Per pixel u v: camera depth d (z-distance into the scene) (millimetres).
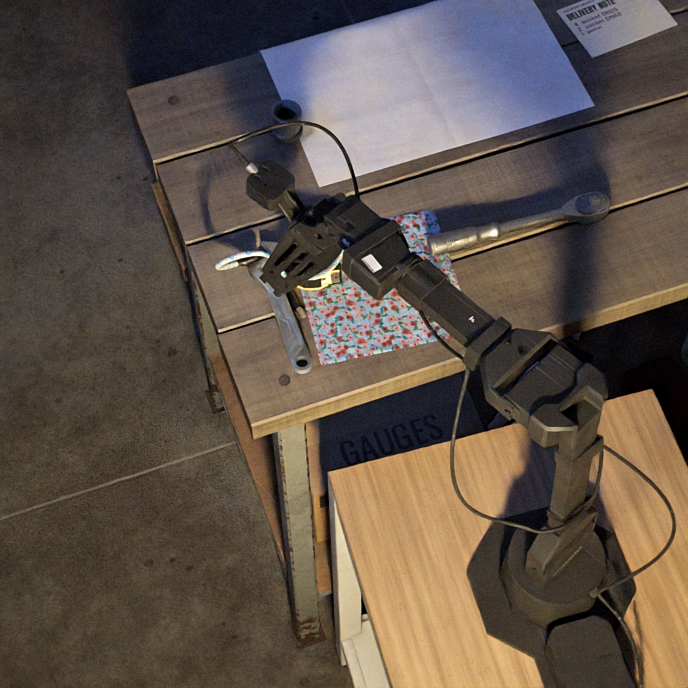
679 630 1932
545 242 2040
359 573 1979
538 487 2043
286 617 2667
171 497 2795
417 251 2034
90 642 2646
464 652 1920
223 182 2103
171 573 2714
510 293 1997
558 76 2198
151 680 2608
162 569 2718
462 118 2157
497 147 2130
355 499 2037
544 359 1636
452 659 1915
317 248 1797
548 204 2074
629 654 1916
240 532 2756
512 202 2077
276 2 3467
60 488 2808
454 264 2023
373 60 2217
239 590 2695
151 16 3448
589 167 2108
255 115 2166
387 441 2422
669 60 2214
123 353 2964
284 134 2123
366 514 2024
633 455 2067
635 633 1931
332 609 2674
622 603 1943
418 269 1693
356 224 1716
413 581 1972
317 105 2174
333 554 2255
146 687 2601
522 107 2167
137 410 2895
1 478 2820
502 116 2159
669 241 2039
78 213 3149
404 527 2014
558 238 2044
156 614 2672
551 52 2223
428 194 2086
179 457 2840
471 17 2261
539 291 1998
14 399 2911
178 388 2920
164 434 2866
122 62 3374
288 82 2197
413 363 1940
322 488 2379
